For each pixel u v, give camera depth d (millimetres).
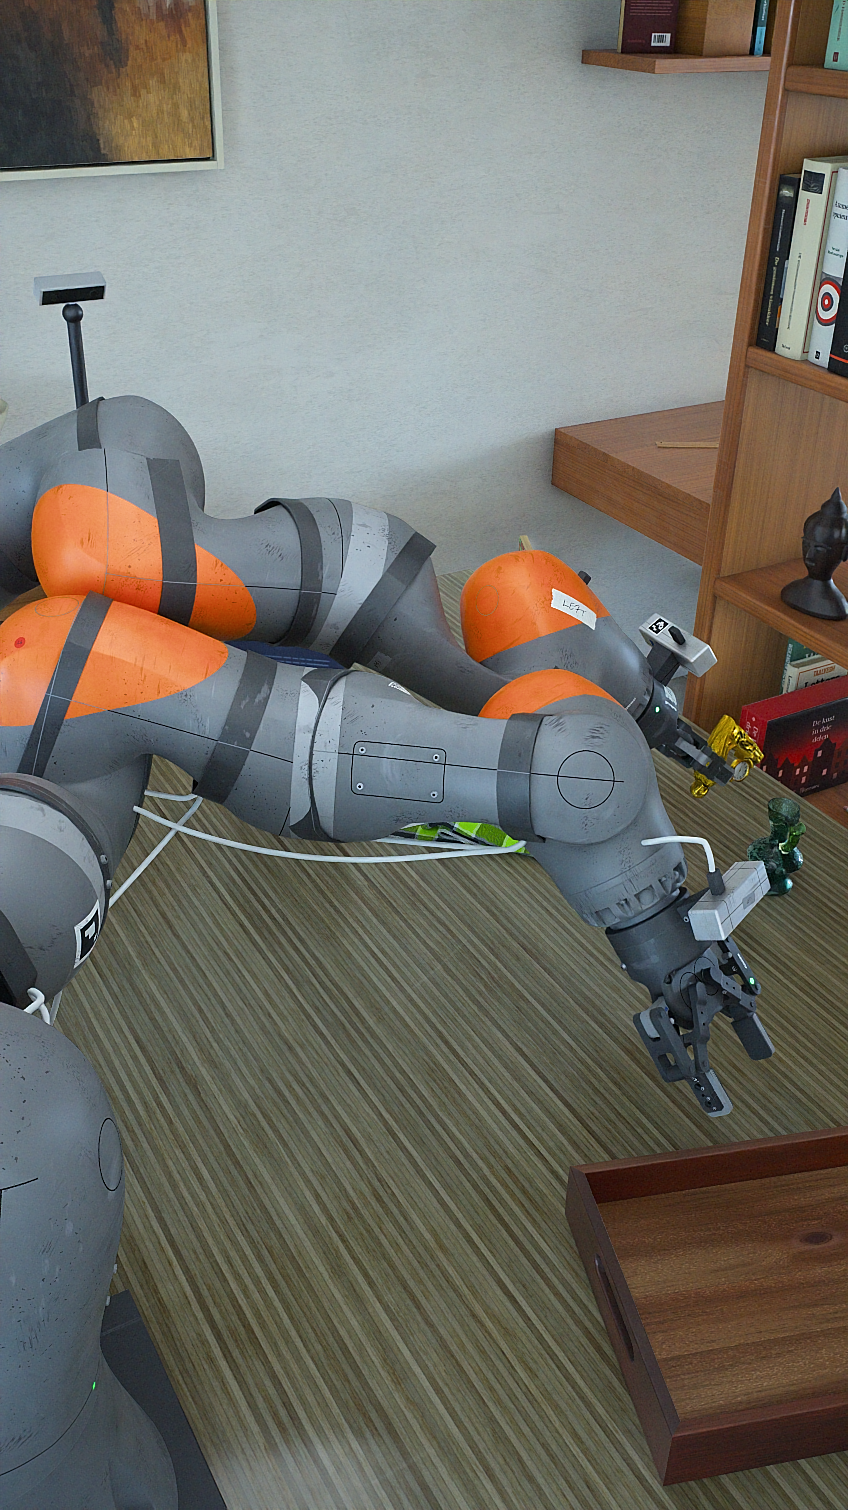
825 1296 1109
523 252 3019
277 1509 968
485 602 1228
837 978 1479
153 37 2397
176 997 1427
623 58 2763
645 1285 1114
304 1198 1205
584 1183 1150
